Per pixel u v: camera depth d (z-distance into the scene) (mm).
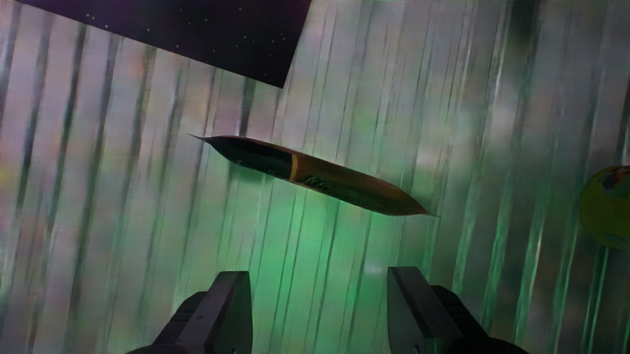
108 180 379
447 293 95
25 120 378
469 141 381
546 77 381
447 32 380
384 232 381
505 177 382
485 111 393
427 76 386
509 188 389
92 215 391
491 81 392
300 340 381
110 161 379
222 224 383
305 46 379
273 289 381
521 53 380
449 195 381
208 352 70
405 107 380
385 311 393
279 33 377
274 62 377
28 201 378
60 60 378
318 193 380
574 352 383
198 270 380
